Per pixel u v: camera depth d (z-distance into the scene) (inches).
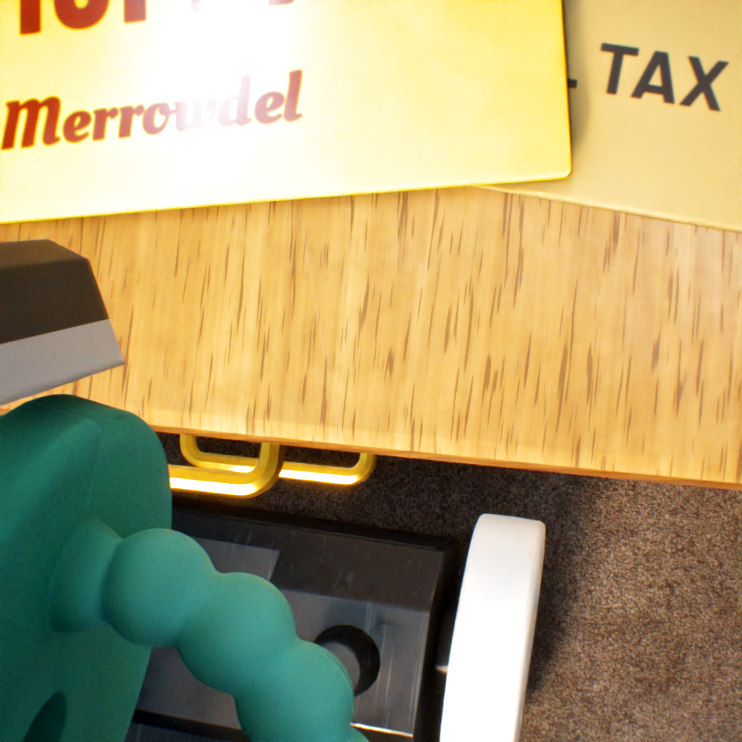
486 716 29.07
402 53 7.92
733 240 7.70
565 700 36.30
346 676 2.66
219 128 8.11
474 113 7.81
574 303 7.86
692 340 7.70
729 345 7.66
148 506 3.19
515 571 30.17
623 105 7.80
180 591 2.58
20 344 2.46
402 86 7.91
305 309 8.17
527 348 7.89
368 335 8.08
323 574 29.88
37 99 8.37
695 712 35.59
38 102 8.37
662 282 7.76
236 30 8.14
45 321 2.59
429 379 7.99
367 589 29.48
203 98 8.15
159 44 8.24
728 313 7.68
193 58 8.18
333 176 7.95
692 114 7.72
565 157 7.68
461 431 7.93
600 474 7.87
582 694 36.22
